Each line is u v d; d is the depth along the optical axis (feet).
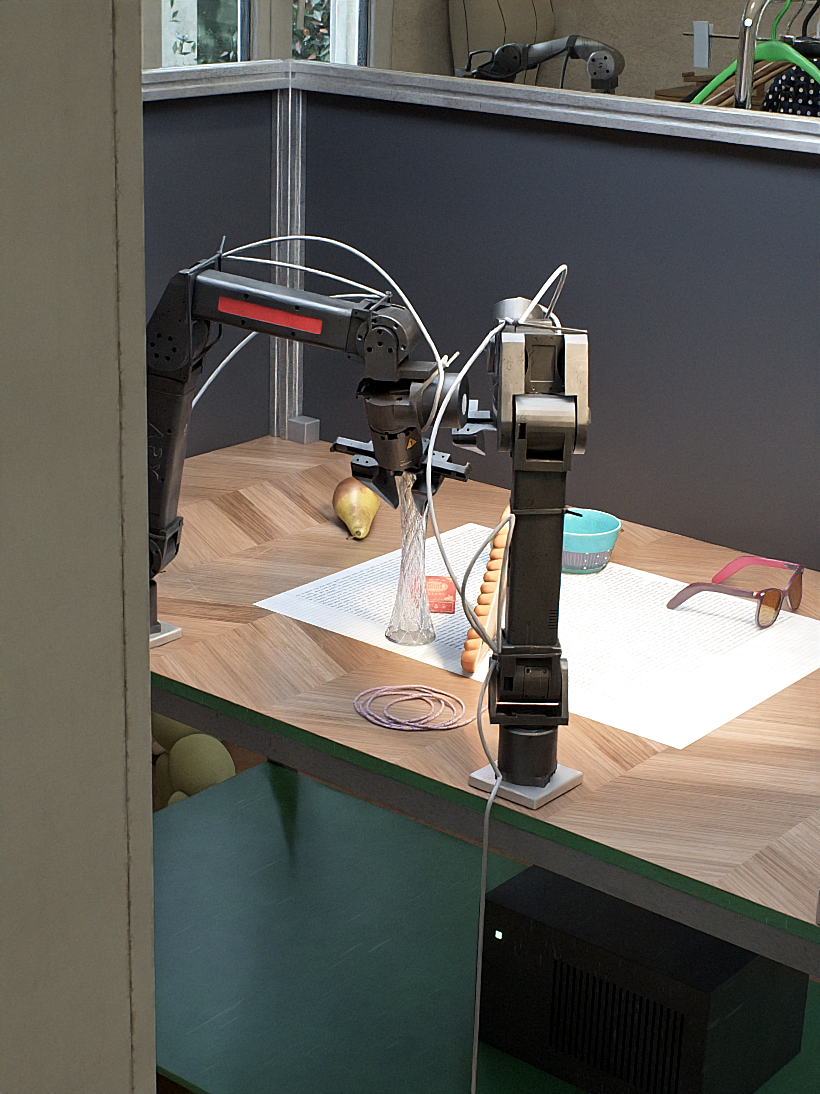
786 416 8.753
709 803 6.592
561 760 6.875
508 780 6.595
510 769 6.578
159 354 7.265
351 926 9.524
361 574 8.611
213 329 10.133
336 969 9.148
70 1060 3.247
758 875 6.126
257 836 10.374
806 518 8.813
